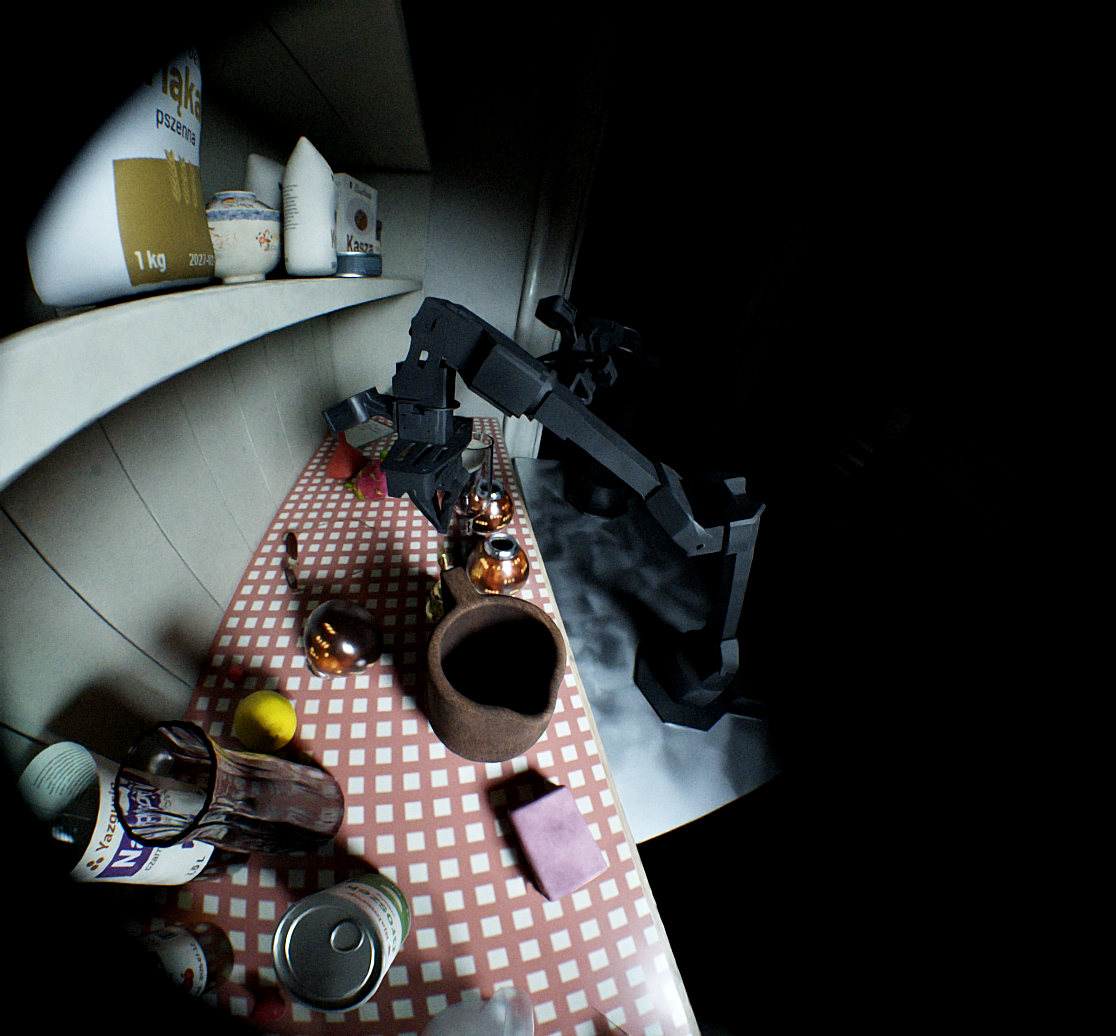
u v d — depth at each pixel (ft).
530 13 0.970
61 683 0.317
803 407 4.323
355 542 1.594
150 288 0.245
